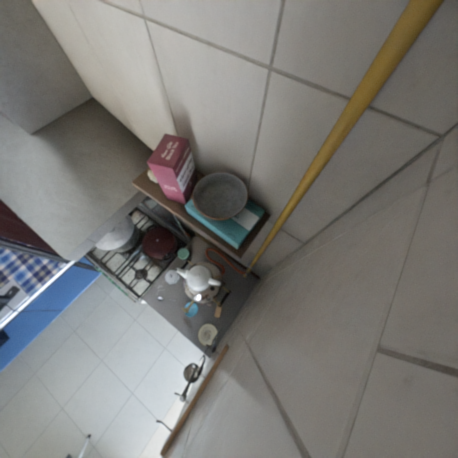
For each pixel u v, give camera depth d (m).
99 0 0.343
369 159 0.273
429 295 0.112
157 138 0.625
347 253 0.252
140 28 0.336
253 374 0.300
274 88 0.276
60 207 0.593
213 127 0.420
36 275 1.449
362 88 0.187
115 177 0.663
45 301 1.837
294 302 0.330
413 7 0.136
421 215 0.162
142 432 1.632
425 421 0.080
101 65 0.496
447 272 0.110
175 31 0.301
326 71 0.225
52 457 1.559
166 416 1.677
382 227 0.210
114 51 0.423
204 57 0.305
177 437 0.560
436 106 0.193
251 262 1.012
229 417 0.283
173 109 0.456
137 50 0.380
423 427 0.079
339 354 0.151
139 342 1.905
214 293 0.913
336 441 0.110
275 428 0.168
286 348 0.247
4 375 1.776
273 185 0.450
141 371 1.808
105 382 1.768
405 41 0.150
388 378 0.105
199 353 1.877
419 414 0.083
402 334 0.113
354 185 0.320
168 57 0.347
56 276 1.463
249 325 0.592
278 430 0.162
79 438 1.609
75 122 0.642
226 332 1.170
